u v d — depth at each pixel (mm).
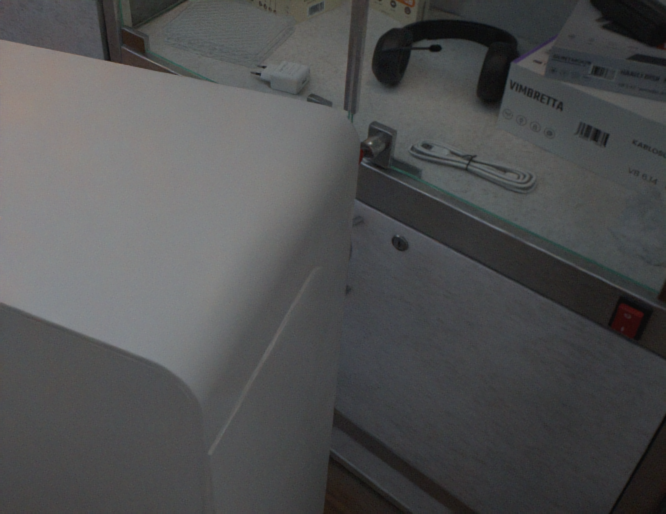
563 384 985
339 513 1470
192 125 879
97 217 796
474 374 1097
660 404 893
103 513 930
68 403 795
